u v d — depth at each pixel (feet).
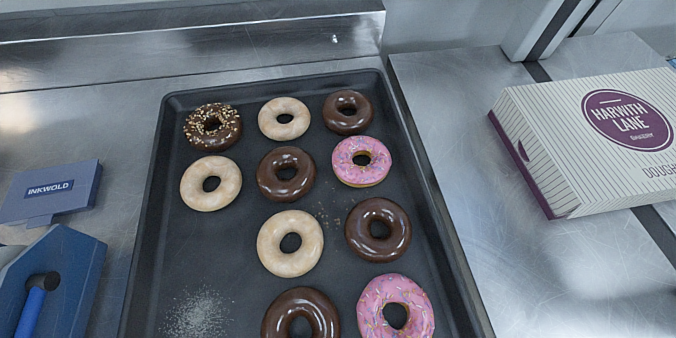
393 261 1.298
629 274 1.296
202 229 1.358
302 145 1.618
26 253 0.940
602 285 1.269
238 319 1.167
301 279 1.251
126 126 1.679
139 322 1.120
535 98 1.544
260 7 1.766
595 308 1.221
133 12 1.717
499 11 2.171
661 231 1.418
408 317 1.129
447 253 1.219
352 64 1.990
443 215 1.502
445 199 1.472
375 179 1.416
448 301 1.201
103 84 1.854
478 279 1.272
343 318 1.176
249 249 1.314
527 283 1.267
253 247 1.319
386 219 1.322
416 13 2.071
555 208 1.370
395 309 1.196
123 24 1.654
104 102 1.773
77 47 1.640
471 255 1.327
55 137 1.630
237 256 1.297
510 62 2.036
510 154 1.622
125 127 1.675
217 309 1.184
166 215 1.386
